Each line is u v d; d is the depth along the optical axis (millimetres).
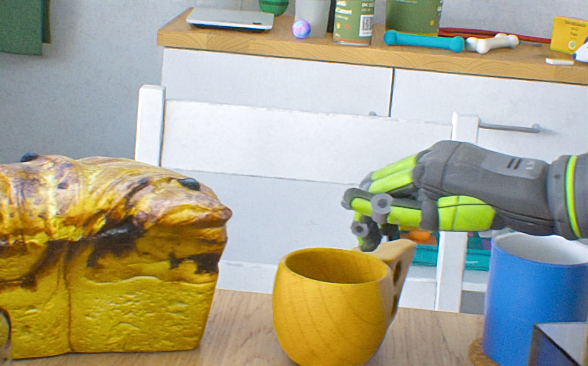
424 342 935
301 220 2232
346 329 828
